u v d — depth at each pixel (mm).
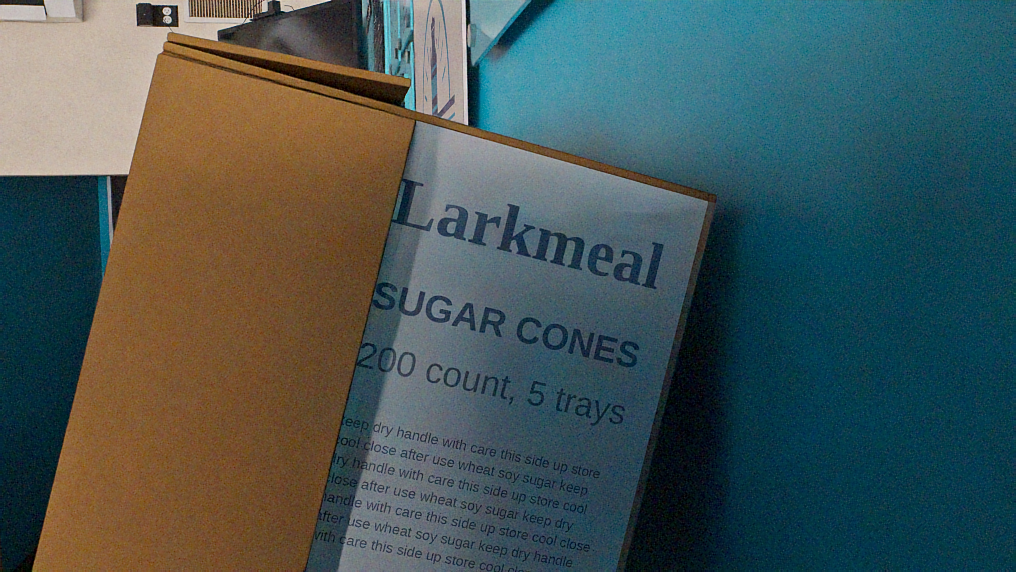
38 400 5085
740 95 427
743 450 435
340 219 378
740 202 431
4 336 4588
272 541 380
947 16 284
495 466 410
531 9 850
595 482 419
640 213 416
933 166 293
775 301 400
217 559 378
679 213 419
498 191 404
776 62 392
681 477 515
